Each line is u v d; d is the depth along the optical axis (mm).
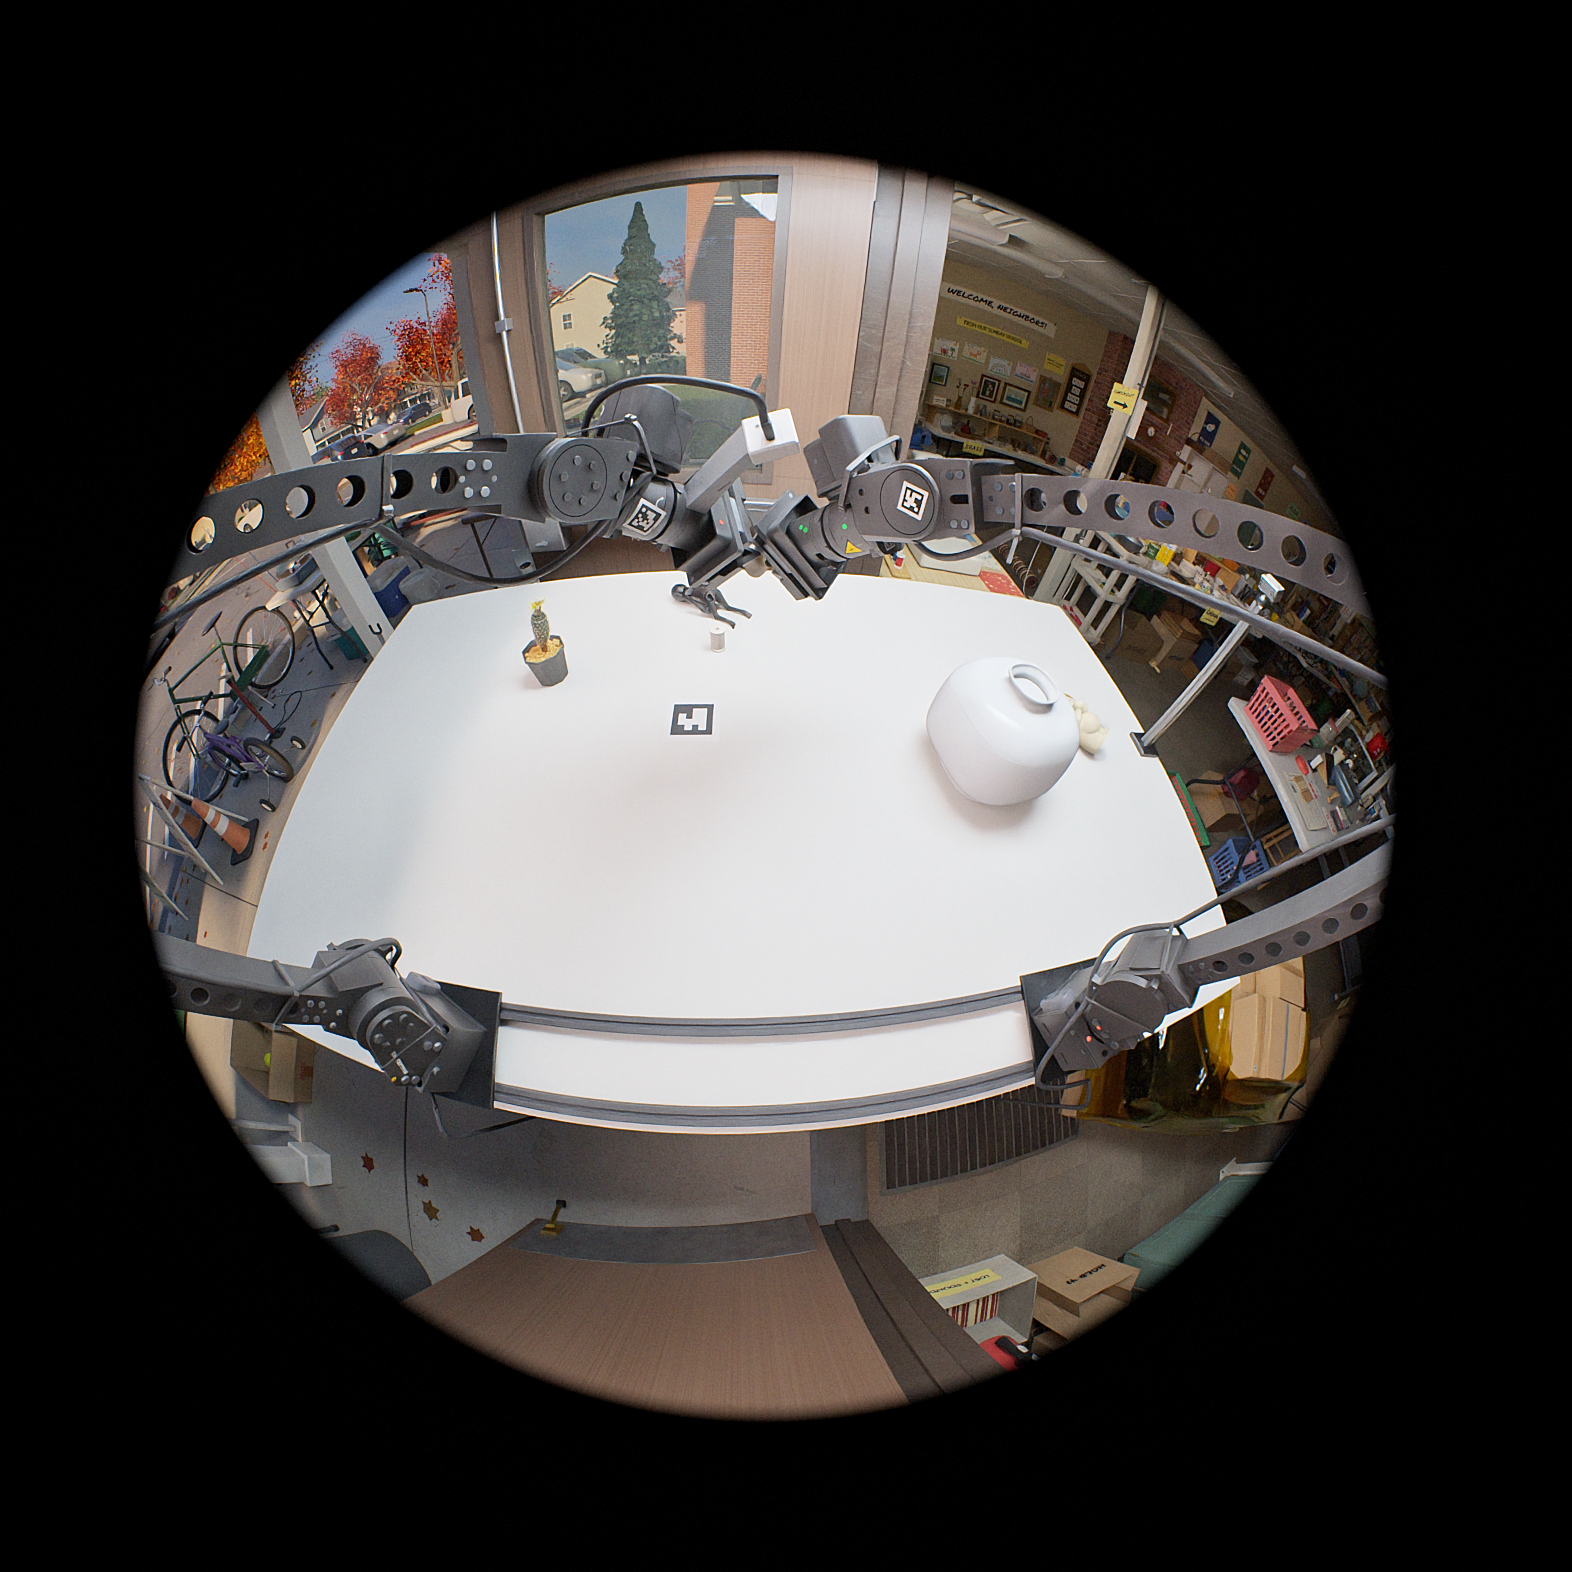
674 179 227
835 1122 365
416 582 2142
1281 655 3586
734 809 569
